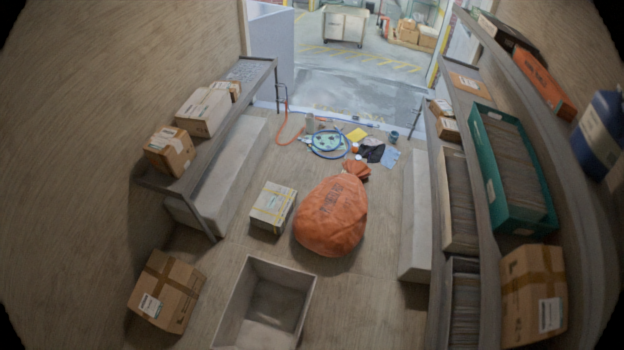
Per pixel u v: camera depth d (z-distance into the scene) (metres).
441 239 1.135
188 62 1.347
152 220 1.342
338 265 1.494
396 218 1.706
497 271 0.631
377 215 1.718
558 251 0.513
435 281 0.973
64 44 0.510
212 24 1.443
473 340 0.754
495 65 1.246
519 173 0.758
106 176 0.932
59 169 0.650
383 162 2.006
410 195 1.609
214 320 1.242
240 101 1.581
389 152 2.078
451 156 1.407
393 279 1.437
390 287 1.406
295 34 5.042
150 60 1.032
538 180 0.745
